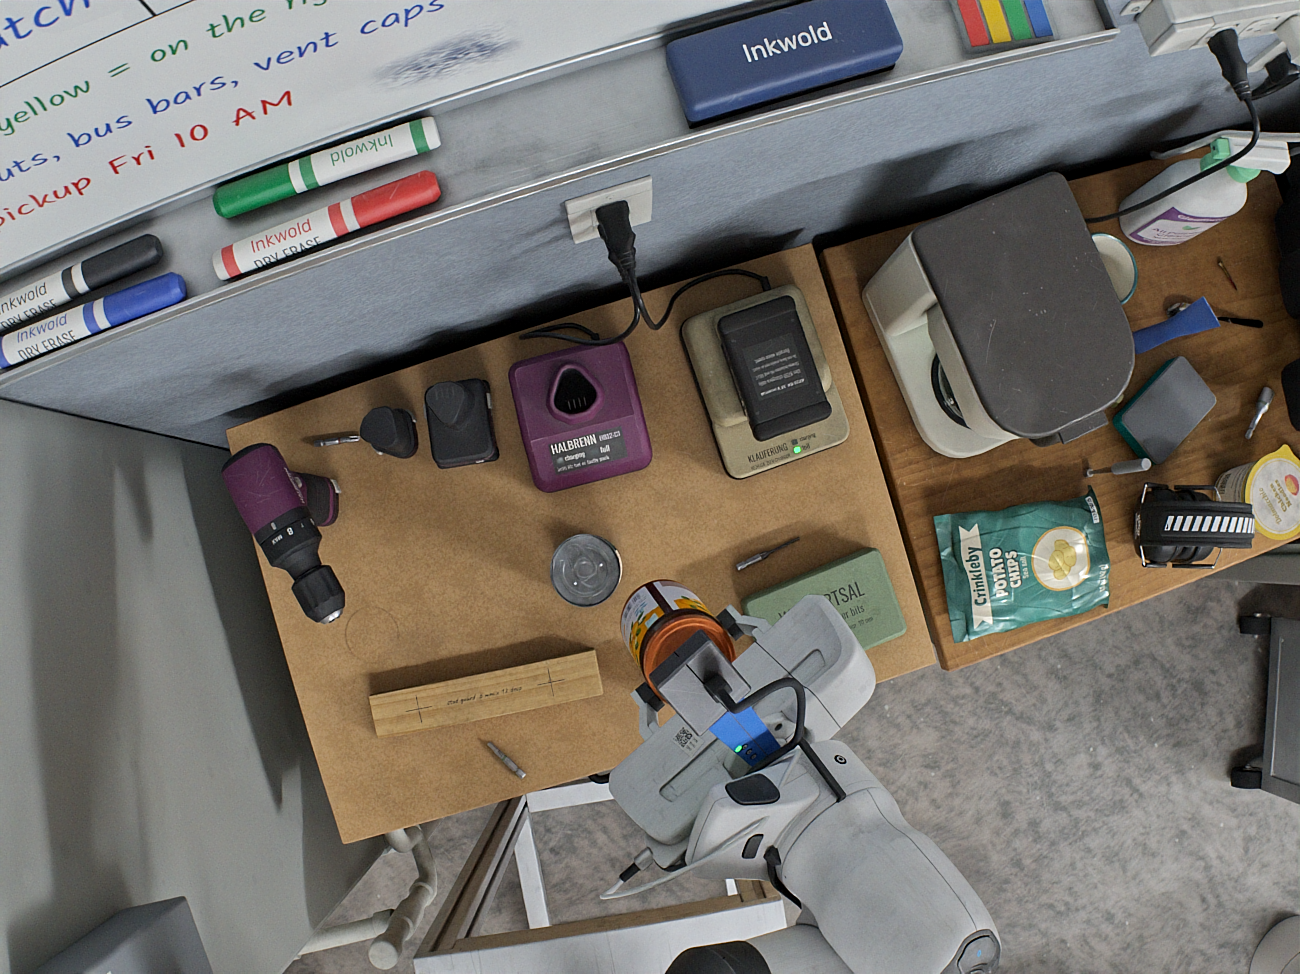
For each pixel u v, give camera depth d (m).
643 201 0.902
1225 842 2.027
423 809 1.144
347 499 1.159
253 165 0.573
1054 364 0.960
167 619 1.050
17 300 0.568
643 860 0.739
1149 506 1.096
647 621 0.830
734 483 1.160
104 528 0.965
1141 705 2.041
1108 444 1.212
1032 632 1.203
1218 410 1.214
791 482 1.160
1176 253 1.223
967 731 2.040
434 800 1.145
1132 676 2.044
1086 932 2.020
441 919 1.233
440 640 1.153
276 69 0.482
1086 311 0.962
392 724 1.130
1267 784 1.927
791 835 0.663
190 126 0.504
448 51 0.525
